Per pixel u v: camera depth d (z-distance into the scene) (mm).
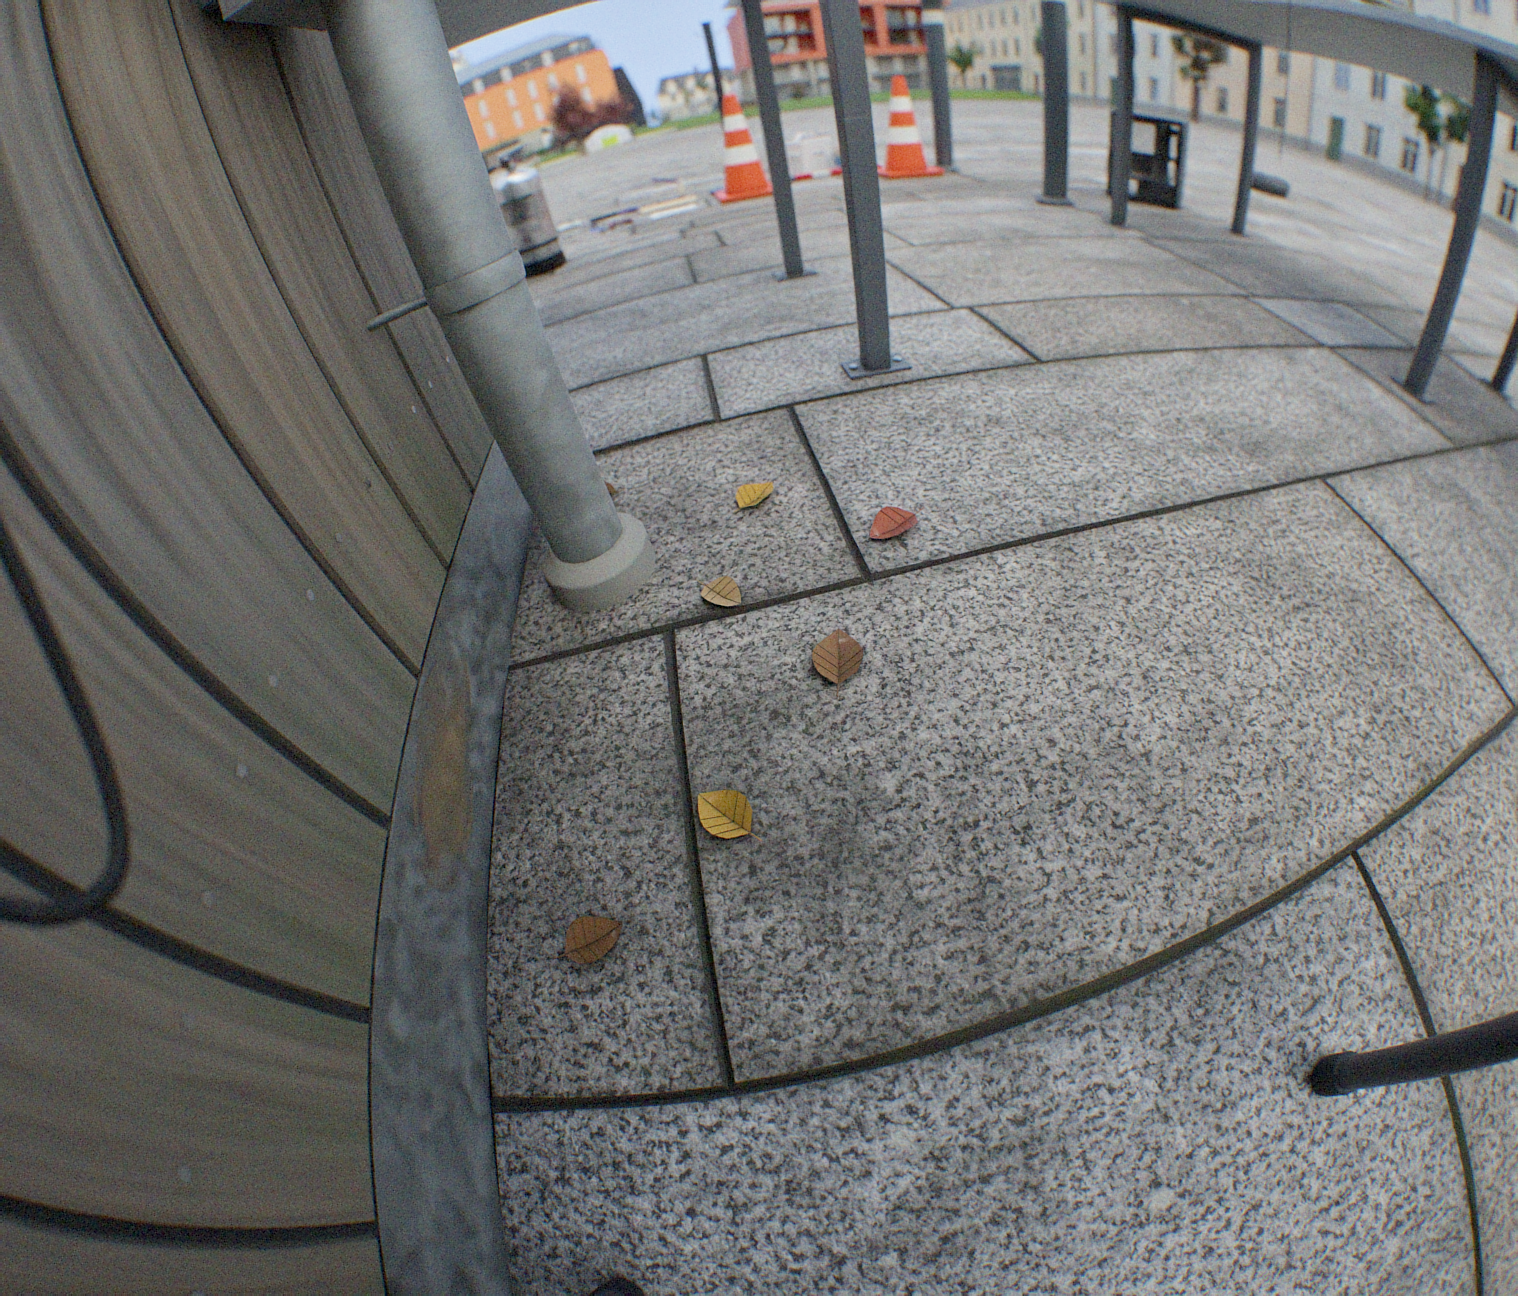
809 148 2475
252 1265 86
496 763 500
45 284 95
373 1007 250
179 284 183
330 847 264
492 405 445
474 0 527
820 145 2509
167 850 157
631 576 603
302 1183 140
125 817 99
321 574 311
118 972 110
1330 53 644
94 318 130
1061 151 1504
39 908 59
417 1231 184
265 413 266
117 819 95
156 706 170
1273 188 2259
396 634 387
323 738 284
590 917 390
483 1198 248
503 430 465
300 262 294
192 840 173
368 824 304
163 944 140
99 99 81
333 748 291
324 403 329
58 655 84
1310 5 400
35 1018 64
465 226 334
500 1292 203
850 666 503
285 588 275
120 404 155
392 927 295
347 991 235
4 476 93
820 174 2460
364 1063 221
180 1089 111
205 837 181
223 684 216
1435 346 606
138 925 131
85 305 122
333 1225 142
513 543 661
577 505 538
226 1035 148
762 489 695
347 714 312
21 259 77
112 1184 56
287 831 235
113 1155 64
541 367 444
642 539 614
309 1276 106
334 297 340
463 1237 211
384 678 361
